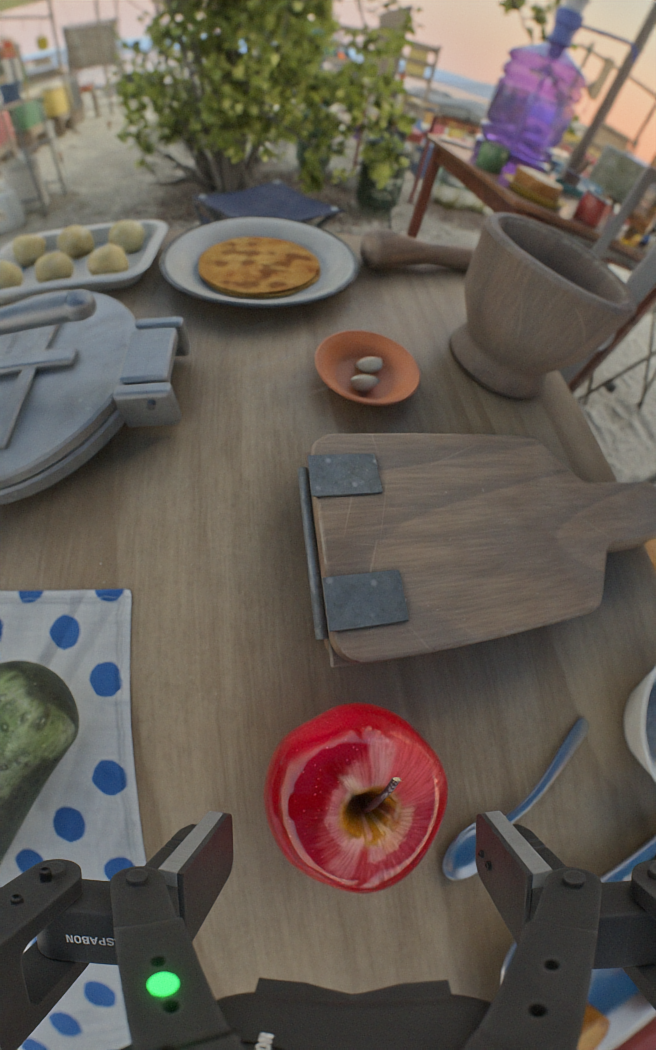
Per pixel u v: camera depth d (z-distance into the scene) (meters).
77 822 0.126
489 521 0.195
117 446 0.224
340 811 0.102
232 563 0.203
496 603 0.174
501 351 0.267
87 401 0.191
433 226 2.177
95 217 1.693
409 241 0.351
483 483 0.207
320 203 1.006
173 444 0.231
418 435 0.215
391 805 0.106
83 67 3.343
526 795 0.164
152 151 1.432
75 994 0.078
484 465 0.213
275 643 0.187
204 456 0.231
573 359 0.242
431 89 6.136
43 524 0.191
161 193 1.923
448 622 0.166
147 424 0.223
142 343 0.217
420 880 0.139
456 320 0.352
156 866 0.061
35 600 0.170
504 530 0.194
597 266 0.241
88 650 0.166
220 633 0.184
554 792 0.166
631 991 0.093
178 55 1.098
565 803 0.163
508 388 0.296
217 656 0.179
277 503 0.224
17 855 0.109
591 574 0.191
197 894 0.060
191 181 1.811
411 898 0.133
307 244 0.369
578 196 0.878
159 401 0.206
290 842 0.099
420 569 0.176
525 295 0.211
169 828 0.135
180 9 0.750
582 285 0.260
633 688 0.202
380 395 0.275
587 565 0.193
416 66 3.424
